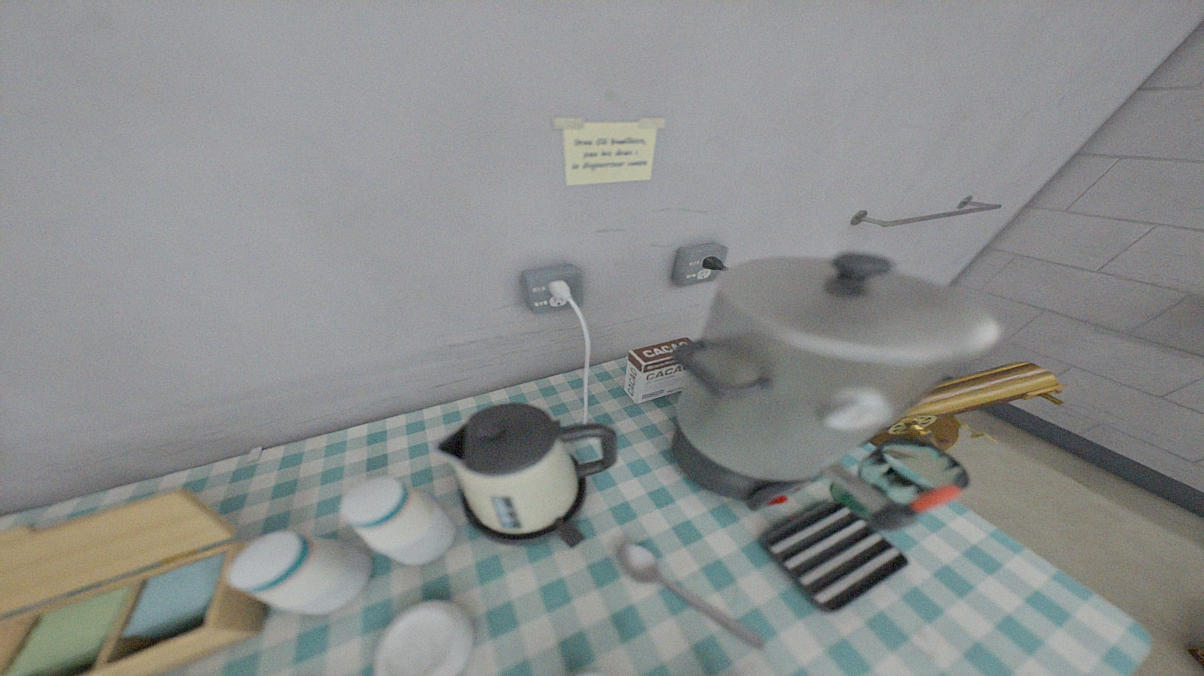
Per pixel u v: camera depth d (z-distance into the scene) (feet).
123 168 1.160
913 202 3.120
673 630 1.296
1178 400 3.617
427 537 1.369
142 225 1.275
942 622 1.316
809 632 1.291
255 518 1.655
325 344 1.888
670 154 1.884
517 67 1.372
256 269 1.514
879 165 2.597
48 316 1.354
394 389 2.306
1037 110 2.870
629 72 1.534
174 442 1.953
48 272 1.267
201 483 1.811
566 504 1.557
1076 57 2.597
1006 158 3.201
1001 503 3.866
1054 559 3.381
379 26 1.157
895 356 0.807
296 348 1.840
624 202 1.983
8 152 1.048
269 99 1.177
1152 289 3.523
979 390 3.518
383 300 1.839
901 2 1.785
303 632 1.291
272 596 1.125
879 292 0.956
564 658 1.229
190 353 1.653
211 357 1.703
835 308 0.907
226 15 1.026
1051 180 3.835
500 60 1.337
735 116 1.875
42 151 1.071
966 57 2.198
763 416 1.130
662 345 2.151
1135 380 3.811
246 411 1.991
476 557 1.509
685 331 3.166
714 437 1.373
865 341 0.830
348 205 1.479
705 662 1.220
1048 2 2.143
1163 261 3.415
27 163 1.076
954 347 0.814
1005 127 2.865
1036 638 1.276
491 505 1.338
